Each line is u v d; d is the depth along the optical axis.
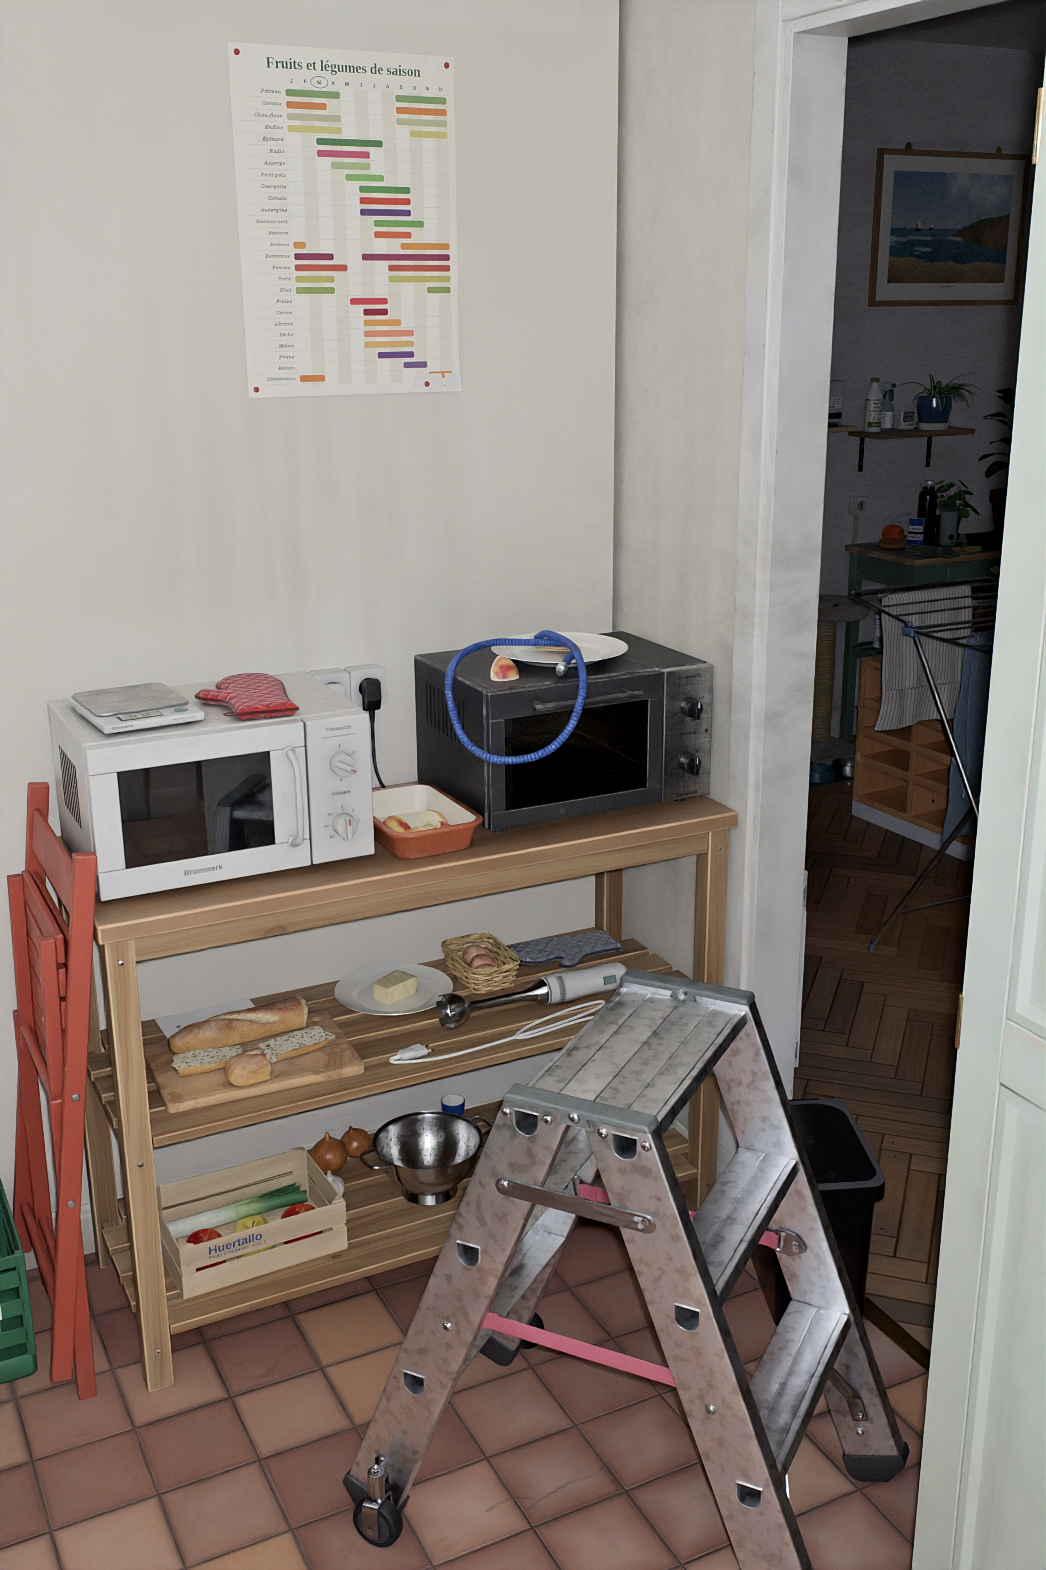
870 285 5.762
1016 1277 1.529
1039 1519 1.548
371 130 2.599
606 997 2.899
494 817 2.607
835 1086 3.515
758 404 2.543
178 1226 2.743
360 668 2.832
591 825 2.696
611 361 2.926
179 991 2.871
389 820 2.612
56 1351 2.453
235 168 2.516
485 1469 2.373
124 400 2.539
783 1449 2.009
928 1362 2.602
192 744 2.329
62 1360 2.462
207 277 2.546
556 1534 2.248
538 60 2.702
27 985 2.623
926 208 5.778
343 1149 2.966
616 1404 2.511
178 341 2.552
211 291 2.555
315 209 2.590
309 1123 3.079
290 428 2.678
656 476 2.892
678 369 2.772
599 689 2.634
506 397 2.848
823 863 4.893
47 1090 2.426
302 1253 2.685
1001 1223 1.537
